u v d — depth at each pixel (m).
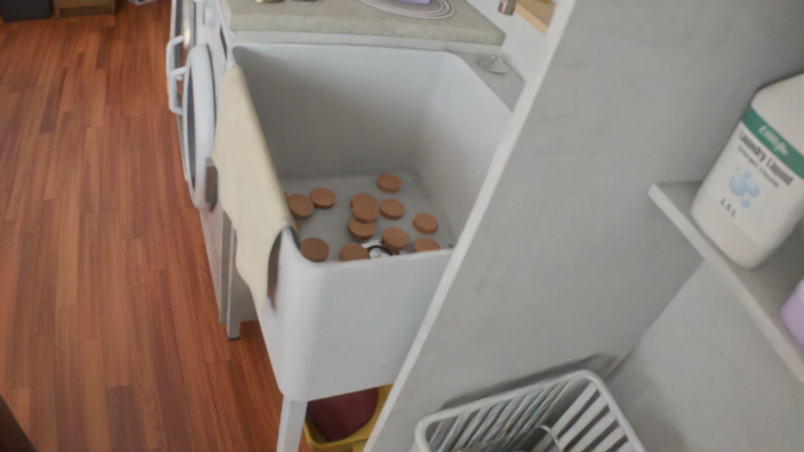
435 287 0.708
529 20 1.084
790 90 0.478
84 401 1.210
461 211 1.150
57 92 2.112
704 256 0.594
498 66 1.120
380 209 1.162
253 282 0.765
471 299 0.678
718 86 0.570
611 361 1.112
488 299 0.695
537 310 0.776
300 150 1.147
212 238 1.469
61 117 1.994
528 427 1.064
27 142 1.834
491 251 0.619
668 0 0.445
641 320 1.008
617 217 0.681
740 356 0.868
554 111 0.496
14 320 1.301
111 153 1.911
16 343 1.254
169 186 1.862
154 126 2.093
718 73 0.552
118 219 1.685
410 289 0.689
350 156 1.210
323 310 0.652
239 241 0.776
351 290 0.641
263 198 0.664
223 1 0.985
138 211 1.735
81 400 1.209
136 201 1.766
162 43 2.624
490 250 0.617
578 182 0.591
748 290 0.541
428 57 1.117
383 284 0.657
